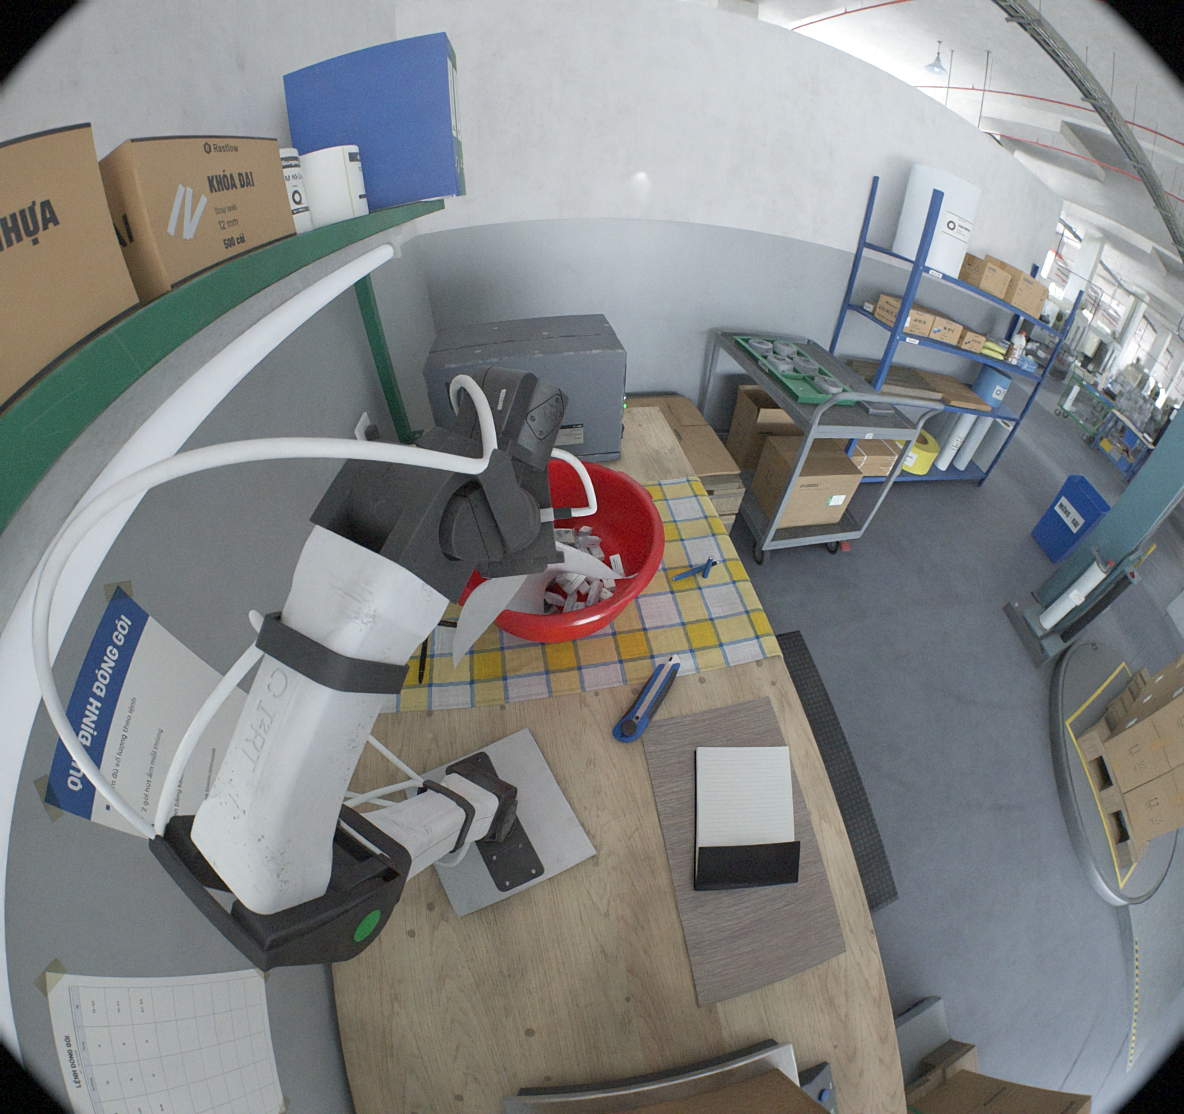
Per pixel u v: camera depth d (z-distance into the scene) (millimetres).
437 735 603
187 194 112
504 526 208
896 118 926
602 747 599
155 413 143
